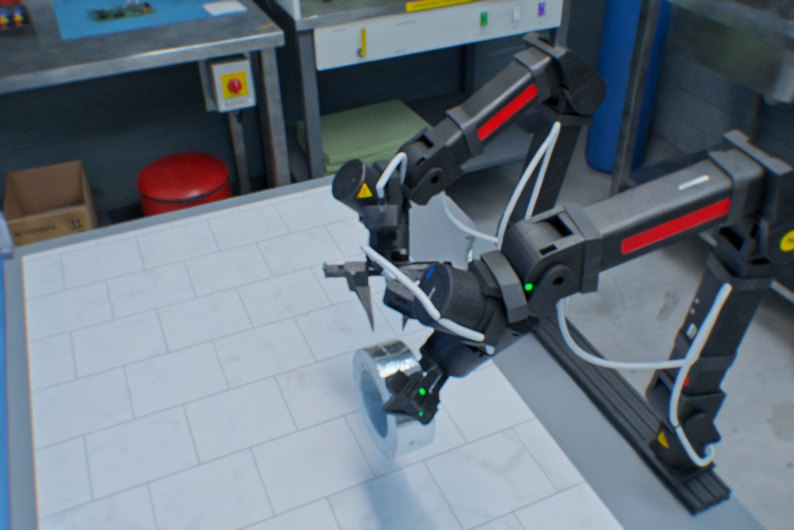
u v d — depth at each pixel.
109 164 2.632
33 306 1.293
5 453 1.022
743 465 1.896
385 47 2.124
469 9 2.177
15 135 2.447
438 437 1.050
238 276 1.356
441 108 2.921
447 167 1.019
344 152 2.445
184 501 0.969
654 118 3.347
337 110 2.911
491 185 3.030
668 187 0.724
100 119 2.538
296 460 1.020
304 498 0.971
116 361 1.180
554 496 0.970
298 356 1.186
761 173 0.713
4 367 1.163
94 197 2.598
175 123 2.658
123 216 2.756
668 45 3.155
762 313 2.372
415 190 1.006
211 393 1.123
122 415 1.089
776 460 1.908
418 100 2.984
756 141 2.866
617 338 2.284
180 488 0.985
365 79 2.893
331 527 0.936
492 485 0.984
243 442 1.047
